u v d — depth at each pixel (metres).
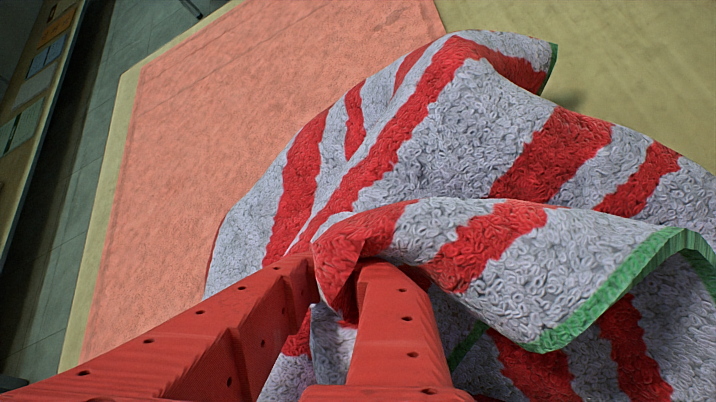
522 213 0.102
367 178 0.151
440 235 0.099
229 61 0.362
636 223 0.101
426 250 0.101
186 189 0.309
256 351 0.087
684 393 0.115
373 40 0.290
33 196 2.561
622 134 0.142
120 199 0.342
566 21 0.230
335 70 0.294
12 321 2.068
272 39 0.348
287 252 0.161
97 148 2.476
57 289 2.022
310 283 0.110
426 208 0.101
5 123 2.705
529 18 0.242
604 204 0.144
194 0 2.793
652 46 0.202
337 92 0.283
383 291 0.090
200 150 0.323
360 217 0.104
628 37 0.209
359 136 0.202
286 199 0.207
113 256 0.312
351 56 0.293
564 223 0.099
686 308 0.108
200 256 0.271
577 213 0.102
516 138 0.140
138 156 0.359
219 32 0.393
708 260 0.099
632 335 0.118
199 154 0.321
